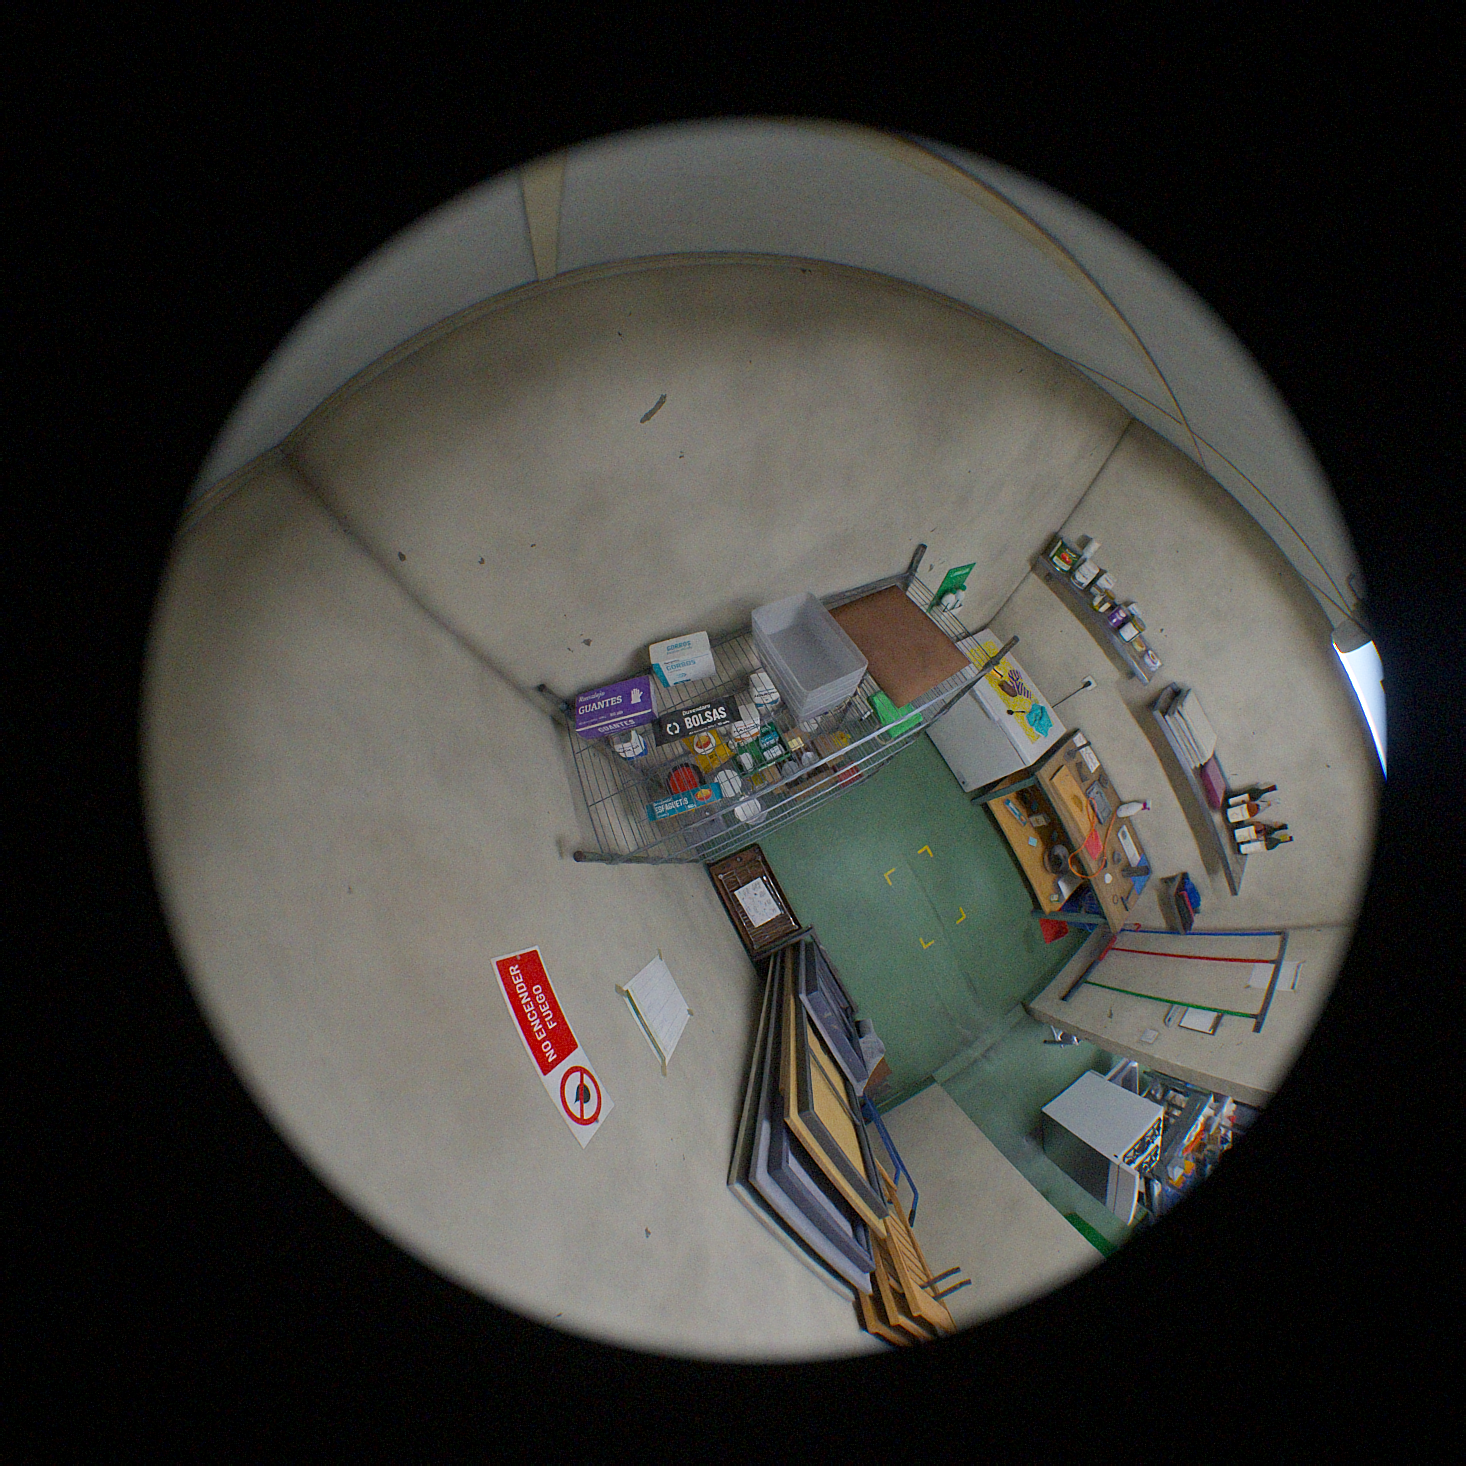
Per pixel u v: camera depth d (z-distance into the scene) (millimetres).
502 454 287
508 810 492
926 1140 957
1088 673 1455
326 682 177
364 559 241
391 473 196
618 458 393
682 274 165
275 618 104
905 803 2371
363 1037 85
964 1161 688
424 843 275
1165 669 948
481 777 450
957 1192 521
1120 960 1239
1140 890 1182
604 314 184
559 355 209
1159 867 1165
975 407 482
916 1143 967
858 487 650
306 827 123
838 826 2319
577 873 630
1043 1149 929
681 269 158
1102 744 1502
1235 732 613
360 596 237
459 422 210
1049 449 652
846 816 2347
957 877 2128
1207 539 485
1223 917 646
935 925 1999
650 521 531
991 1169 556
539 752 704
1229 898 627
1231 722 629
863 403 442
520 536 416
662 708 1138
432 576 362
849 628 940
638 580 641
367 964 130
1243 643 485
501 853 422
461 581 408
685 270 160
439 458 231
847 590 1027
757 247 132
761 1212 255
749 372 338
